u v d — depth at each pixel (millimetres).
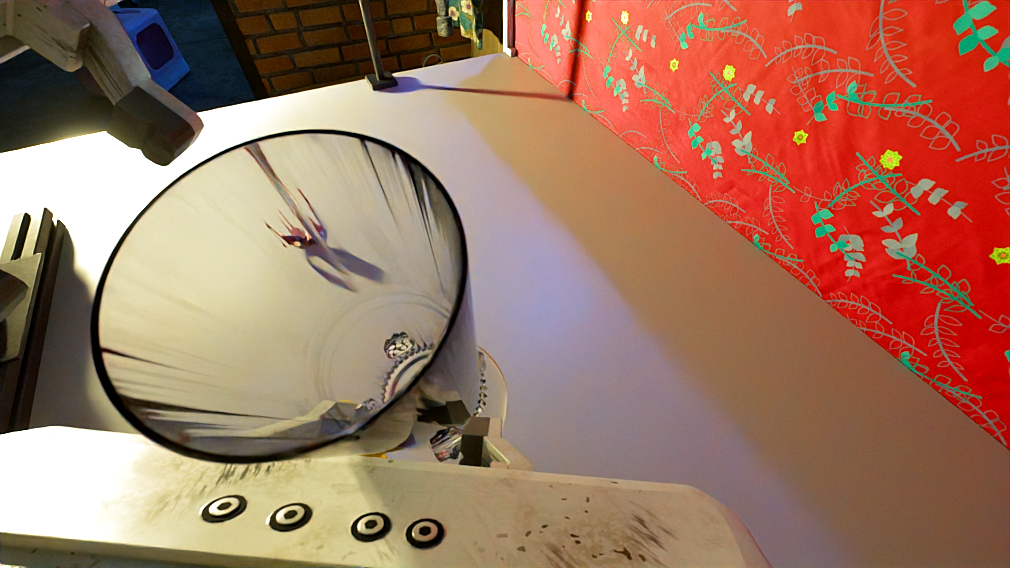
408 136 839
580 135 862
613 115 854
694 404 491
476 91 970
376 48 916
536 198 726
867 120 475
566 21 876
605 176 773
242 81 2764
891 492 434
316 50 1838
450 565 83
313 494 98
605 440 460
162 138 128
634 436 464
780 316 578
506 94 965
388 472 109
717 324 566
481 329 549
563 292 593
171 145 130
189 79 2761
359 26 1848
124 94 128
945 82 407
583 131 872
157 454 106
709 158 686
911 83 430
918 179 453
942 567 392
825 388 509
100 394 474
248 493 97
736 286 611
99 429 449
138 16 2445
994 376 456
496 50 1809
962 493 435
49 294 553
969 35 381
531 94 969
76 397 471
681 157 737
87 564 77
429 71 1029
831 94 498
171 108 131
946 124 417
